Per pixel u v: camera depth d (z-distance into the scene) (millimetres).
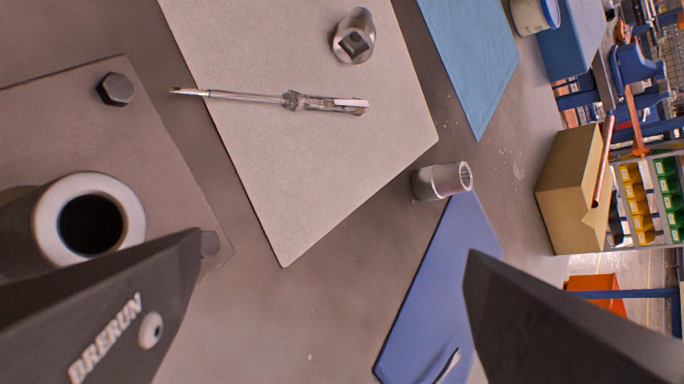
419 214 409
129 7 226
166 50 238
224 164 255
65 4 202
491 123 580
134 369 75
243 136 267
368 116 369
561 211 660
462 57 539
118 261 73
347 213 329
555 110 842
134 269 72
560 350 67
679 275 8849
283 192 284
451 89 503
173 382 213
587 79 1326
